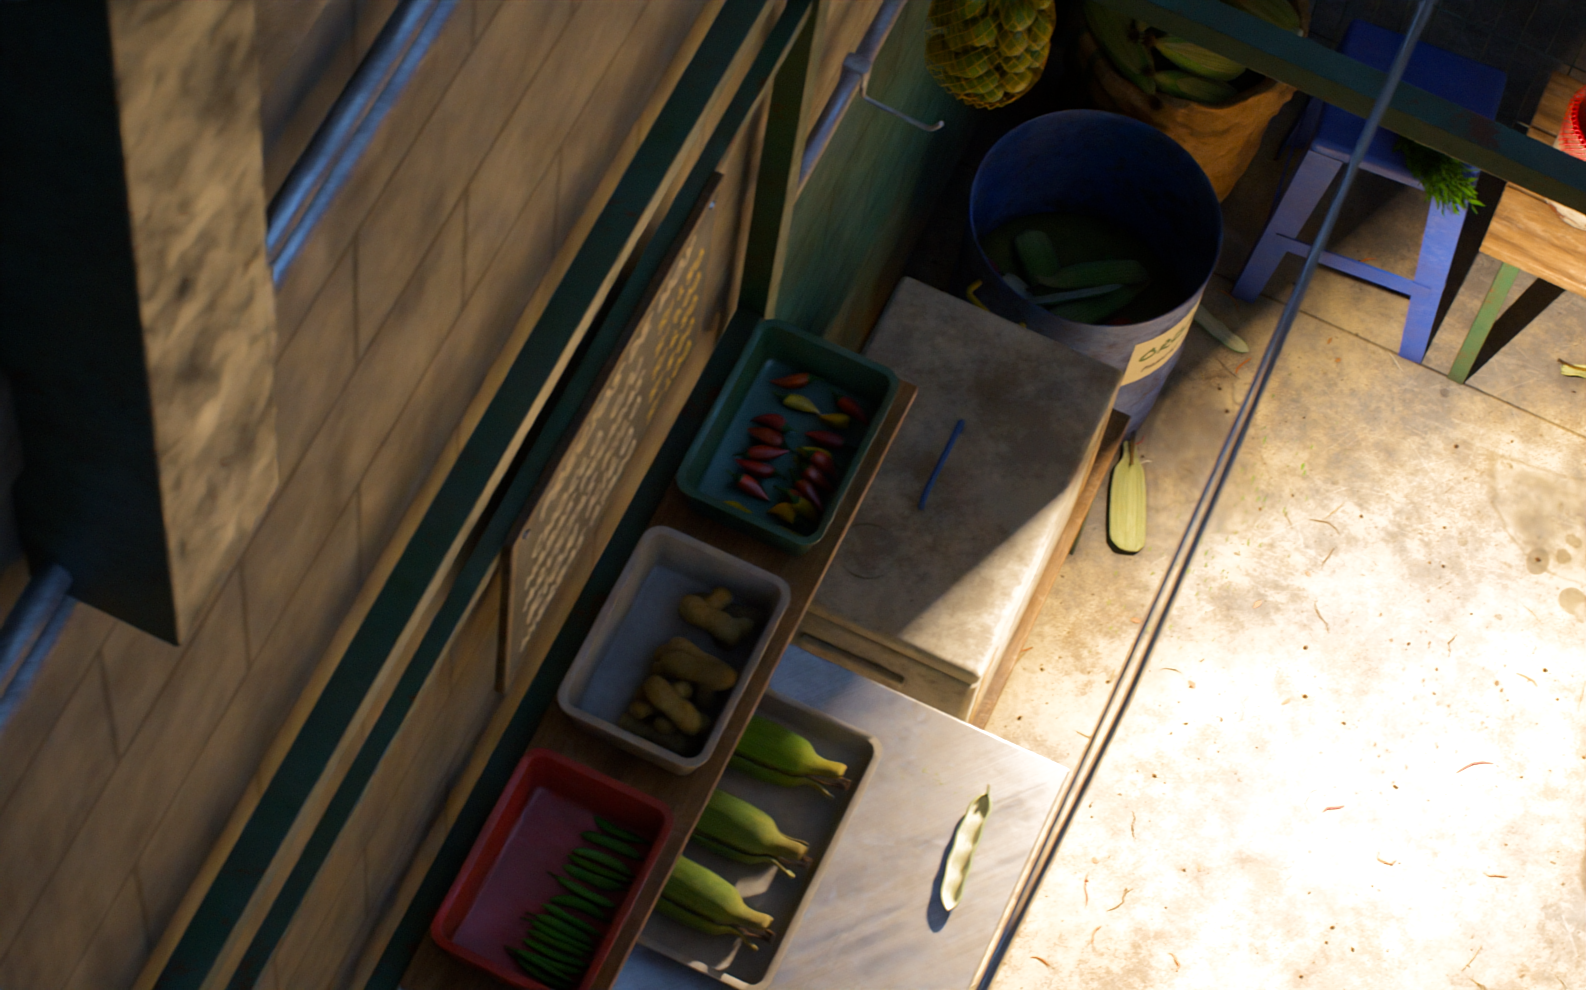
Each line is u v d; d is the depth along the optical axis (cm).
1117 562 590.2
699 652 417.1
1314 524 597.4
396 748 375.4
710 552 421.8
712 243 389.9
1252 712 579.2
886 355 522.3
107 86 177.3
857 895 464.2
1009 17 475.0
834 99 444.9
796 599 427.8
